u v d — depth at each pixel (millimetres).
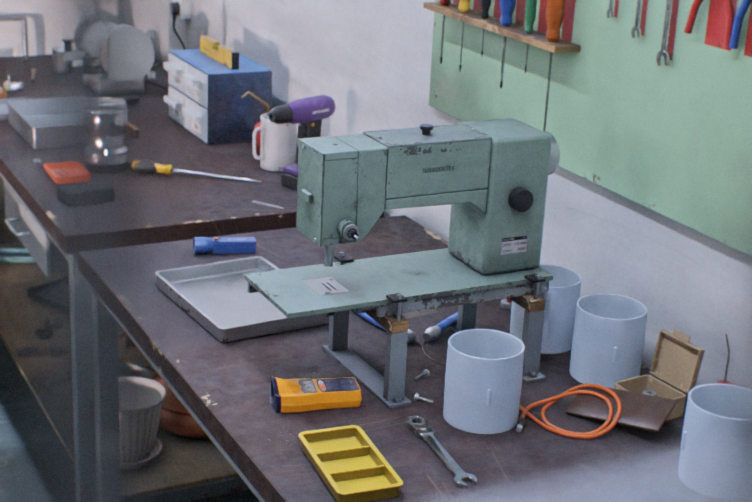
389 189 2044
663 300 2256
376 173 2024
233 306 2443
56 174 68
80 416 70
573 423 2067
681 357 2121
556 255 2529
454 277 2167
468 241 2203
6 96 3866
